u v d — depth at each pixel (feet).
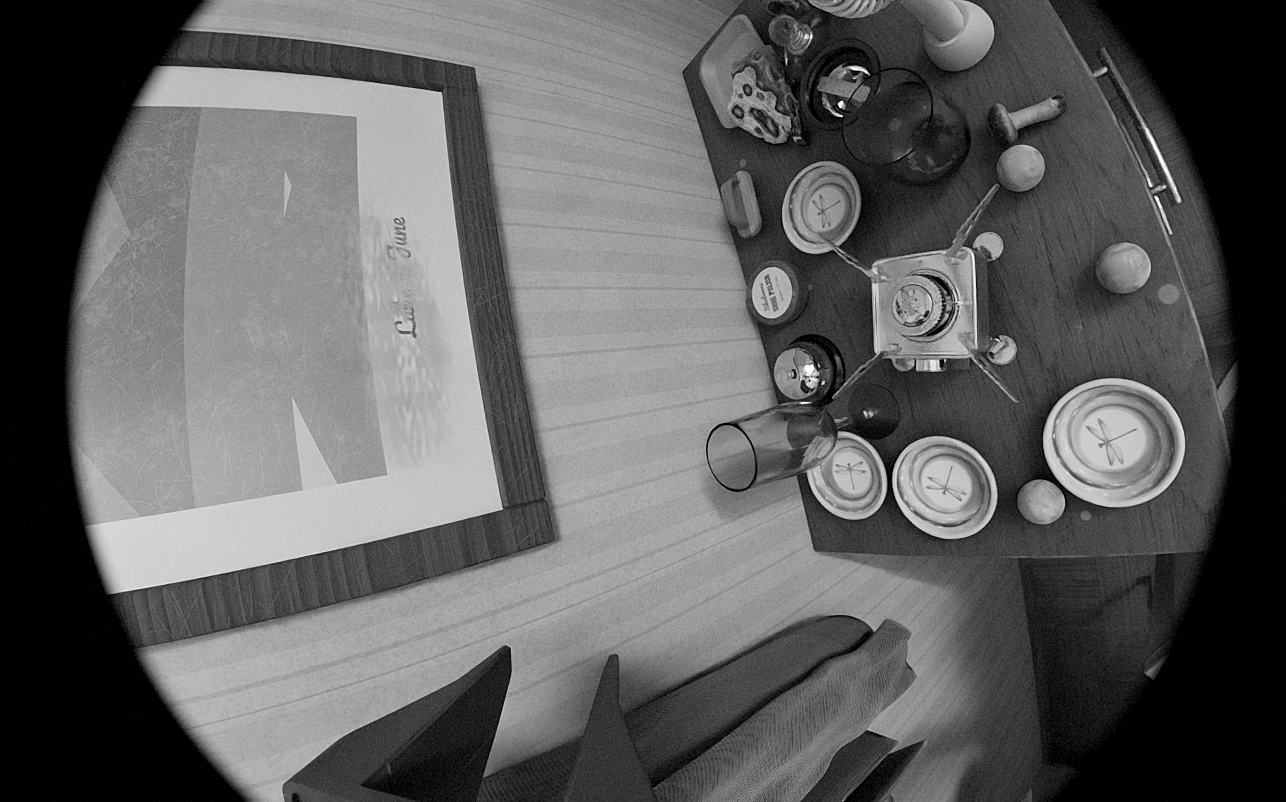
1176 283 0.779
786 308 1.631
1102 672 2.591
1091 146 0.879
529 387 1.264
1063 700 2.808
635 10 1.998
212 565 0.739
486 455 1.115
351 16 1.195
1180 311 0.778
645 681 1.229
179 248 0.817
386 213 1.109
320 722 0.793
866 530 1.532
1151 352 0.838
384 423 0.996
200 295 0.829
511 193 1.379
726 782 0.734
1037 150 0.982
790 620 1.591
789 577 1.638
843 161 1.450
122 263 0.741
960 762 2.057
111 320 0.714
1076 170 0.917
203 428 0.787
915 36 1.176
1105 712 2.539
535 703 1.053
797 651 1.183
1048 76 0.921
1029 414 1.084
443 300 1.146
